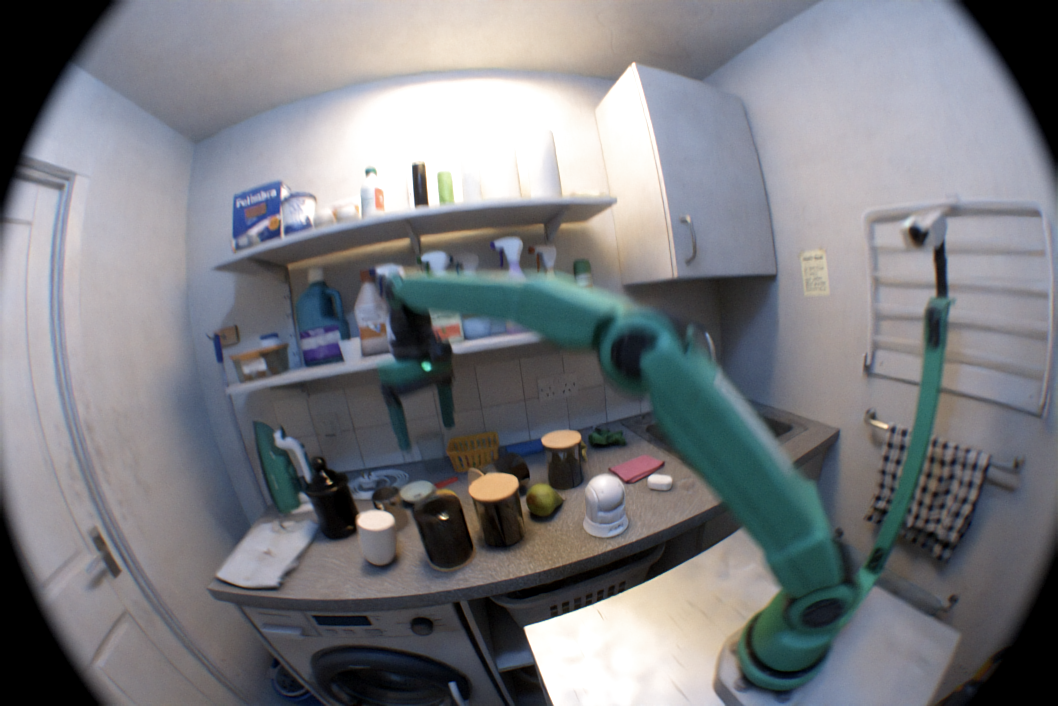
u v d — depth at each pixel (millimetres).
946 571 257
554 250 977
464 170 772
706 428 226
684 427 236
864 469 656
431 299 368
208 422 821
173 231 628
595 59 888
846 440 735
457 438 1058
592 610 472
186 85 347
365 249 928
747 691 213
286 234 670
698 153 806
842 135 525
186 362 735
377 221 700
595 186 1080
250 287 833
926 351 208
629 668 339
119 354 404
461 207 744
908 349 501
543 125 999
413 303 388
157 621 267
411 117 885
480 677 613
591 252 1113
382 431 1019
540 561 560
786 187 809
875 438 622
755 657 231
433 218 781
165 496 506
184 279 724
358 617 501
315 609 436
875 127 405
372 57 688
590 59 888
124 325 426
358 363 737
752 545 525
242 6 233
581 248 1102
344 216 693
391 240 910
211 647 394
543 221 995
